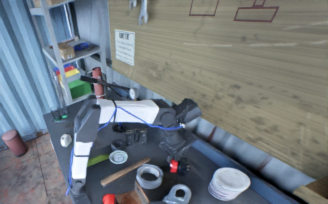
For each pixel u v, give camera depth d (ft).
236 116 1.872
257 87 1.594
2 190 7.102
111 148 3.146
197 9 1.830
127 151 2.999
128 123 3.546
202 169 2.419
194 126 2.891
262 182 1.923
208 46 1.869
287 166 1.866
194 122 2.850
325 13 1.102
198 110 1.653
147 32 2.652
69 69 6.442
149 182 2.307
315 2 1.122
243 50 1.587
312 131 1.363
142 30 2.739
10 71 6.884
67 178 2.888
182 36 2.117
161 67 2.655
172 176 2.452
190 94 2.335
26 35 6.203
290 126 1.478
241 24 1.528
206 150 2.500
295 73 1.330
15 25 5.987
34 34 6.235
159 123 1.687
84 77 3.083
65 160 3.209
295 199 1.900
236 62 1.677
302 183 1.798
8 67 6.770
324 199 1.206
